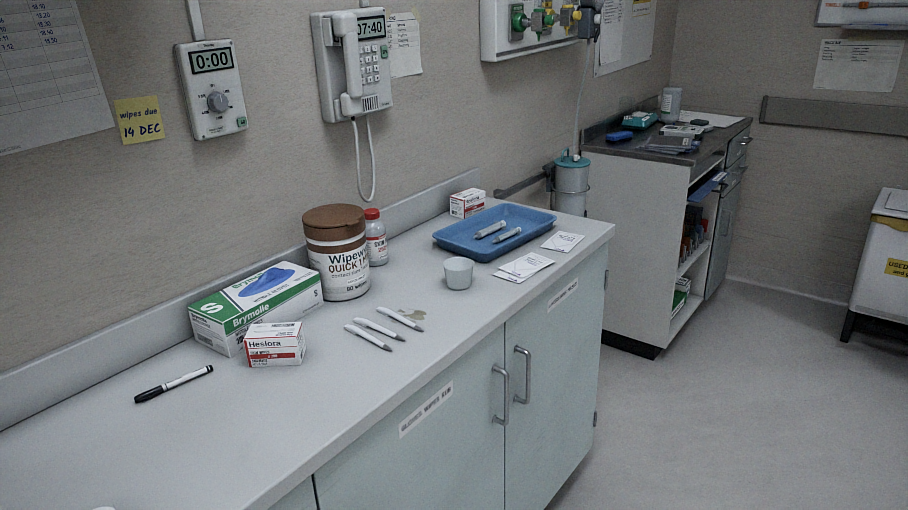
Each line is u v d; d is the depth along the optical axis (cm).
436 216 176.9
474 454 134.6
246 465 89.1
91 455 92.1
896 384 240.8
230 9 114.1
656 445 215.2
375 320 125.0
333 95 133.3
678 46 301.7
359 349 115.5
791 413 227.7
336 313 128.2
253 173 126.4
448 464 126.3
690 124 256.5
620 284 255.1
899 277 245.3
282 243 136.7
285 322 113.8
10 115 90.4
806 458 207.0
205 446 93.0
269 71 123.8
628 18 252.8
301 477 89.7
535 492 169.1
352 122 135.7
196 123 111.1
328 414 98.7
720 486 197.4
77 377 105.4
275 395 103.7
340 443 95.0
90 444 94.4
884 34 251.1
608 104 258.1
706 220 268.2
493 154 196.6
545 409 160.9
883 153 265.8
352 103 132.3
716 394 239.3
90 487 86.3
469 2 169.2
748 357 260.8
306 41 129.2
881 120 260.1
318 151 138.8
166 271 116.1
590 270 163.3
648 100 287.0
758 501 191.4
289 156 132.7
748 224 311.6
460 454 129.4
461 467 131.1
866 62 258.0
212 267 123.8
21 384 98.5
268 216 131.9
